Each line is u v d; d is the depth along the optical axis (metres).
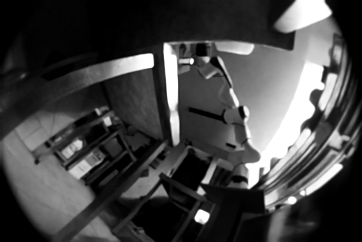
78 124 1.279
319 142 0.447
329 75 0.323
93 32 0.481
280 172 1.076
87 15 0.426
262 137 1.765
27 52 0.183
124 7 0.287
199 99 2.228
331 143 0.302
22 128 0.245
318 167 0.411
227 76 0.625
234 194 0.376
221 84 1.799
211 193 0.487
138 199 1.575
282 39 0.131
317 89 0.537
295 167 0.889
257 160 0.549
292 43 0.120
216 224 0.325
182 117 2.791
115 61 0.207
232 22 0.175
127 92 0.539
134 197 1.601
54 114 0.466
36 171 0.263
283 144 2.216
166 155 2.511
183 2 0.198
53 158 0.599
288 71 1.029
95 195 0.981
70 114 0.578
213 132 2.447
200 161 4.224
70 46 0.436
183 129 3.010
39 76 0.287
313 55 0.797
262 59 1.204
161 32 0.282
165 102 0.407
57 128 0.498
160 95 0.398
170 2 0.212
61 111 0.511
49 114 0.432
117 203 1.453
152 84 0.355
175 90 0.409
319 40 0.572
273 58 1.094
